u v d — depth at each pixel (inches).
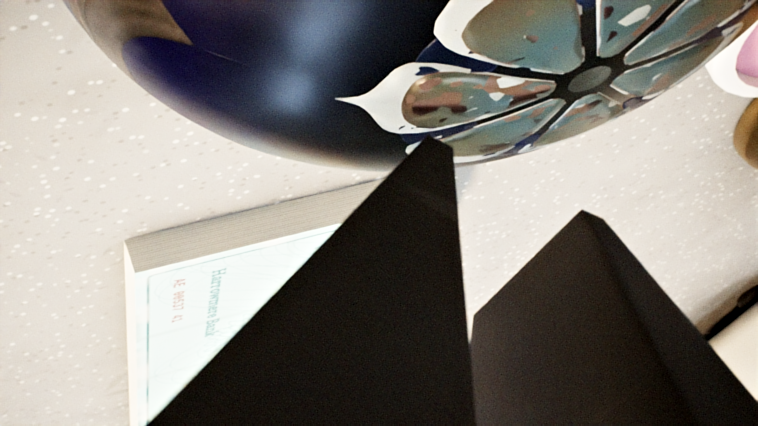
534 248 13.21
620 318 2.39
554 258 2.66
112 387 12.67
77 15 4.09
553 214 12.48
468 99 3.82
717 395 2.24
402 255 2.03
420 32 3.52
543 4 3.49
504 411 2.62
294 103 3.85
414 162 2.37
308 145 4.17
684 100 11.01
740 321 17.46
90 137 8.22
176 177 9.12
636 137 11.40
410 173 2.32
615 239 2.60
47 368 11.61
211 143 8.84
